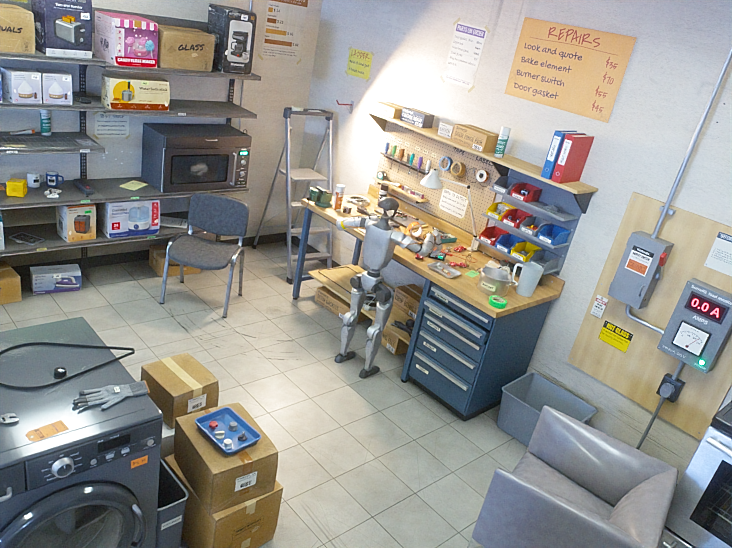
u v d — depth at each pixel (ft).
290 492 10.890
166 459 9.527
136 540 7.969
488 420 13.959
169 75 15.996
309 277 17.430
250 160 18.796
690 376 12.030
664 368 12.378
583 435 10.142
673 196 11.546
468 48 14.591
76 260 16.528
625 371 12.994
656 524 8.431
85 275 16.446
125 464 7.274
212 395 10.103
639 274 12.016
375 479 11.581
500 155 13.711
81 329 8.527
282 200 20.311
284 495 10.801
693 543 9.790
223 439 8.999
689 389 12.085
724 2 10.627
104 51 13.892
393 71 16.444
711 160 11.184
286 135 17.393
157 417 7.266
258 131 18.528
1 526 6.504
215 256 15.396
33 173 14.612
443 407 14.085
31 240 14.472
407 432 13.023
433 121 15.731
